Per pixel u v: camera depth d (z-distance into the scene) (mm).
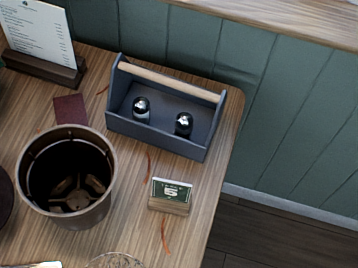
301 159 1402
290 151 1378
